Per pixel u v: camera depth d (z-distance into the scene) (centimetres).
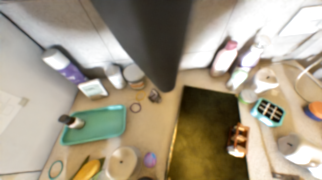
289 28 35.3
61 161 31.4
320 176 24.1
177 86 44.7
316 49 46.8
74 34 32.1
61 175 29.6
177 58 5.1
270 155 29.3
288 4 30.2
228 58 37.4
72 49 36.1
